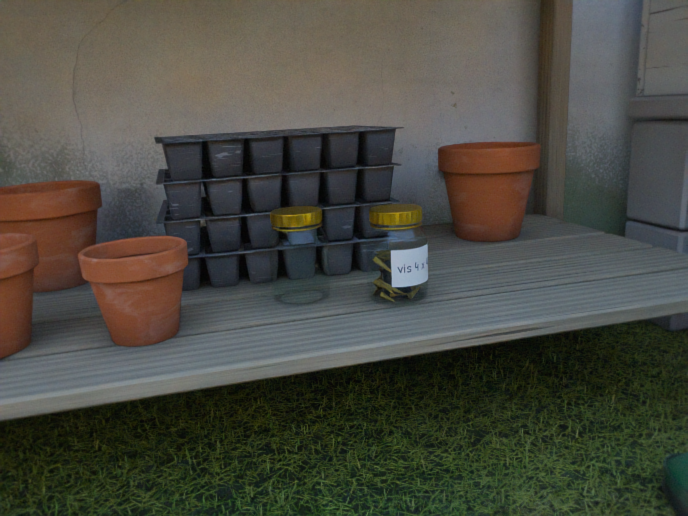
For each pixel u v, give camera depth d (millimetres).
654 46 1114
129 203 1045
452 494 707
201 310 725
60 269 830
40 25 949
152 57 1000
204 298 771
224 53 1028
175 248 612
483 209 975
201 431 875
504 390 950
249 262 811
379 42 1092
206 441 848
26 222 791
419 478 740
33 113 975
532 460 765
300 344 604
